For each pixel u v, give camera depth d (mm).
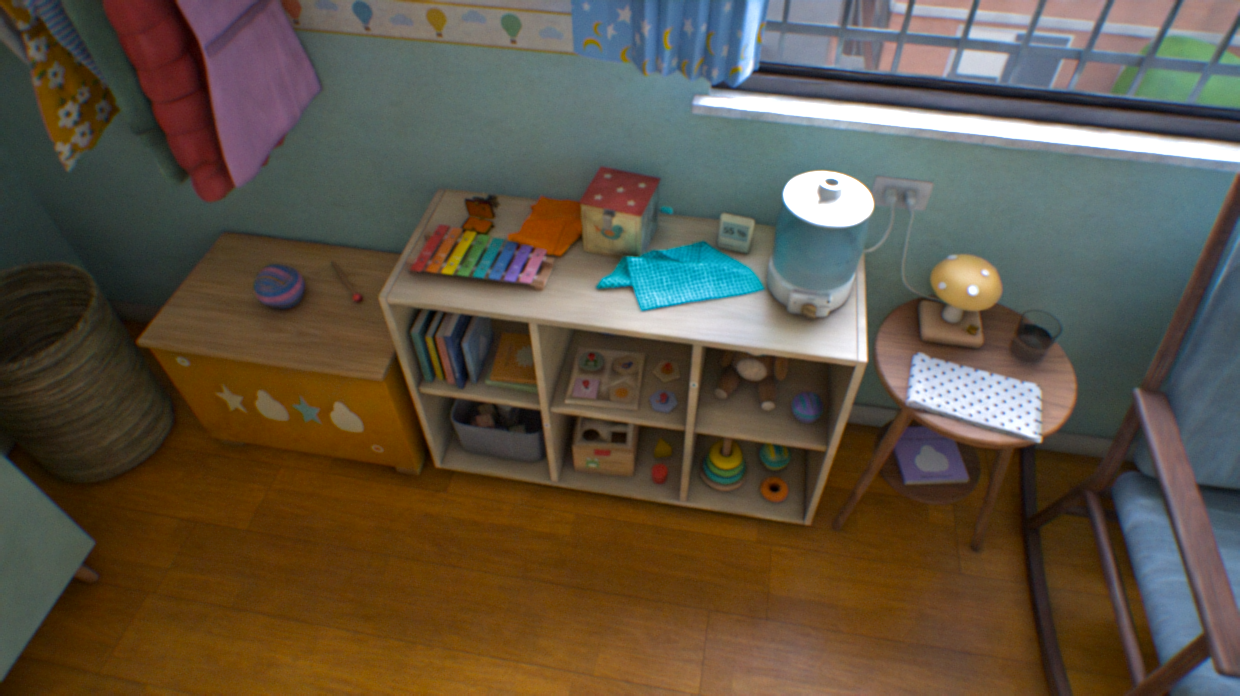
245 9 1353
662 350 1870
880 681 1707
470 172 1766
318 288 1886
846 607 1820
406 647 1749
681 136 1603
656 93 1540
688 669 1722
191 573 1859
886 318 1669
